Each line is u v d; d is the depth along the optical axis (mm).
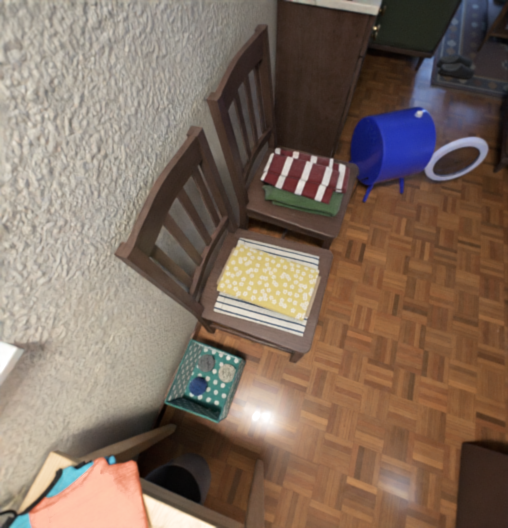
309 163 1125
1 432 479
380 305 1446
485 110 2031
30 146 387
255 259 1006
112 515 508
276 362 1338
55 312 514
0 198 370
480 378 1297
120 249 561
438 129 1959
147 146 622
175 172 663
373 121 1392
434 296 1462
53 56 381
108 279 630
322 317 1424
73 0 384
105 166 525
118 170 560
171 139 702
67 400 618
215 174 823
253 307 976
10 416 487
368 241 1601
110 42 458
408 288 1482
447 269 1523
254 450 1193
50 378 550
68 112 425
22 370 483
